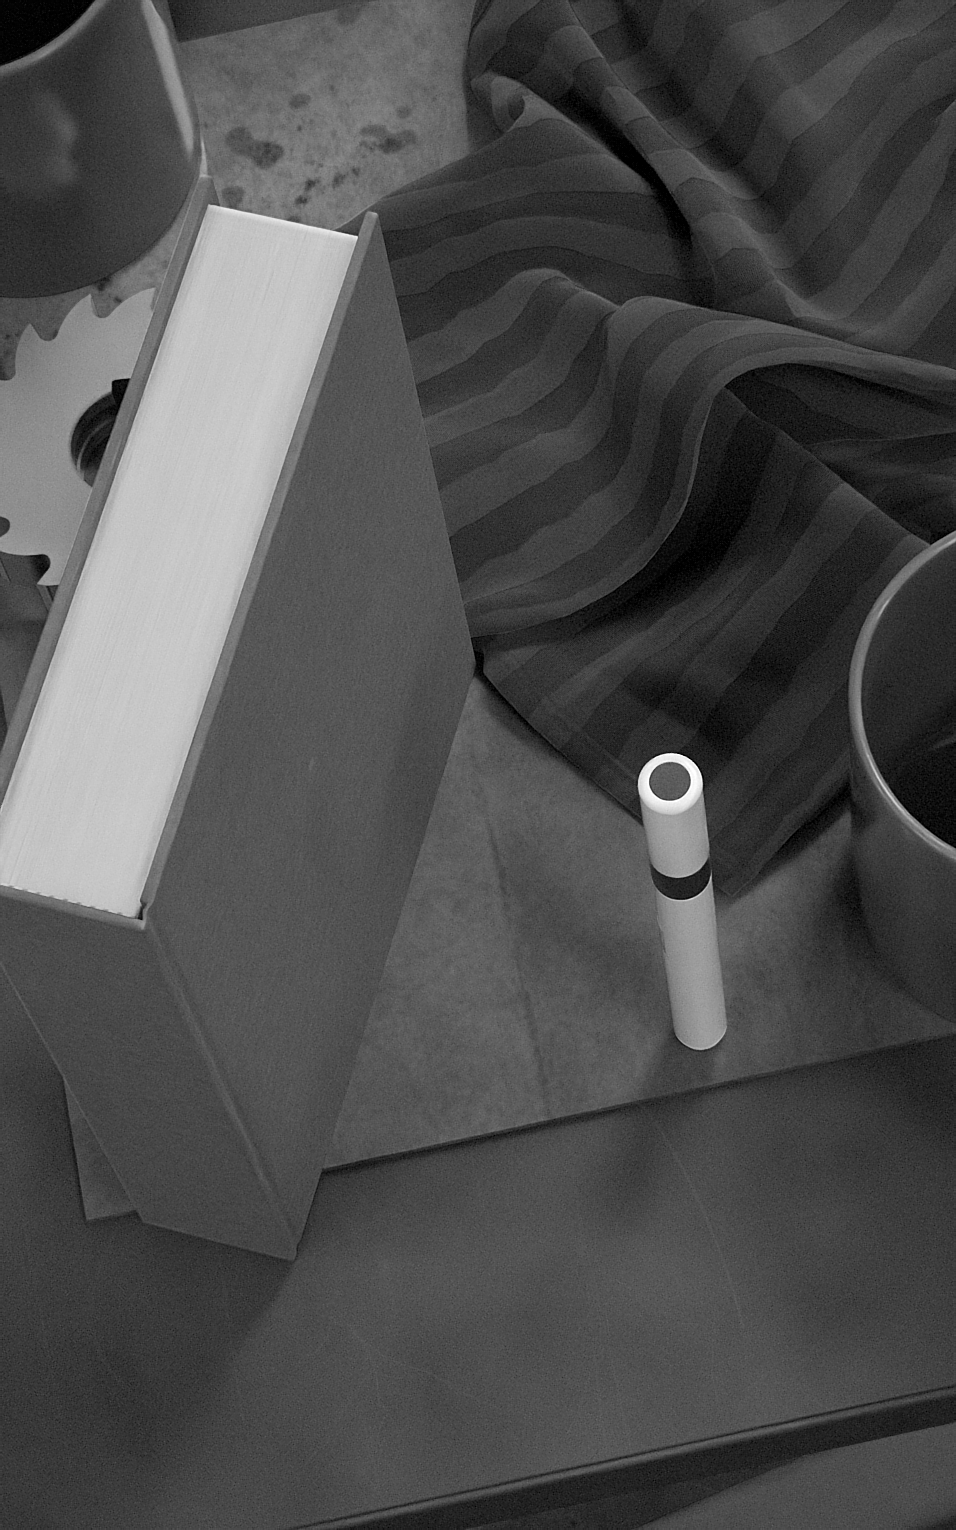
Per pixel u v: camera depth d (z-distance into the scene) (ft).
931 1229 3.054
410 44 3.450
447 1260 3.075
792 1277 3.049
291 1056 2.914
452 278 3.341
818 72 3.368
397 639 2.947
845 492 3.171
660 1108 3.105
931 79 3.374
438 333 3.335
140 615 2.544
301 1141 3.008
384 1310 3.065
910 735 3.141
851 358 3.137
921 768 3.165
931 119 3.375
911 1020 3.106
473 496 3.253
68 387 3.290
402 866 3.137
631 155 3.369
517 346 3.325
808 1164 3.079
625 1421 3.020
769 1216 3.067
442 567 3.038
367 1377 3.048
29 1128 3.139
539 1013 3.131
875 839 2.915
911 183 3.356
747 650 3.163
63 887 2.482
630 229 3.329
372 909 3.067
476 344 3.333
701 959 2.930
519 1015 3.132
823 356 3.133
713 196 3.295
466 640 3.181
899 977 3.099
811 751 3.151
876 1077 3.100
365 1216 3.093
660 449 3.194
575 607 3.217
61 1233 3.107
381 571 2.851
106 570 2.557
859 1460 4.523
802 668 3.161
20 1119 3.142
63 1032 2.700
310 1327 3.065
